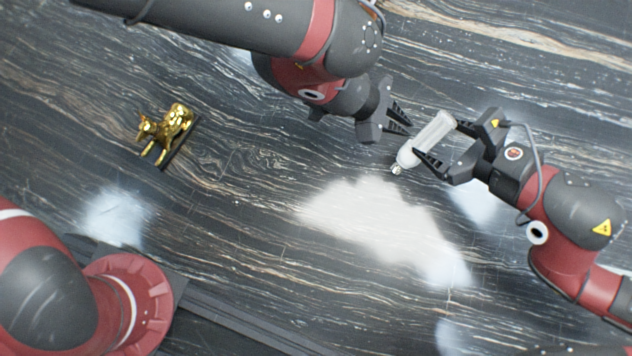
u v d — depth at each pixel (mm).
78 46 914
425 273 820
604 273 621
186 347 796
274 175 859
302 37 361
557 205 555
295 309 808
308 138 873
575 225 541
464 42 913
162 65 905
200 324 804
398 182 855
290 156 866
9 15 929
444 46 912
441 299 811
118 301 632
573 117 880
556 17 924
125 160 866
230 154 867
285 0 335
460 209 844
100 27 923
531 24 921
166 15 298
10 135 877
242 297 813
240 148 870
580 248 561
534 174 590
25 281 424
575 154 865
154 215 844
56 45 915
